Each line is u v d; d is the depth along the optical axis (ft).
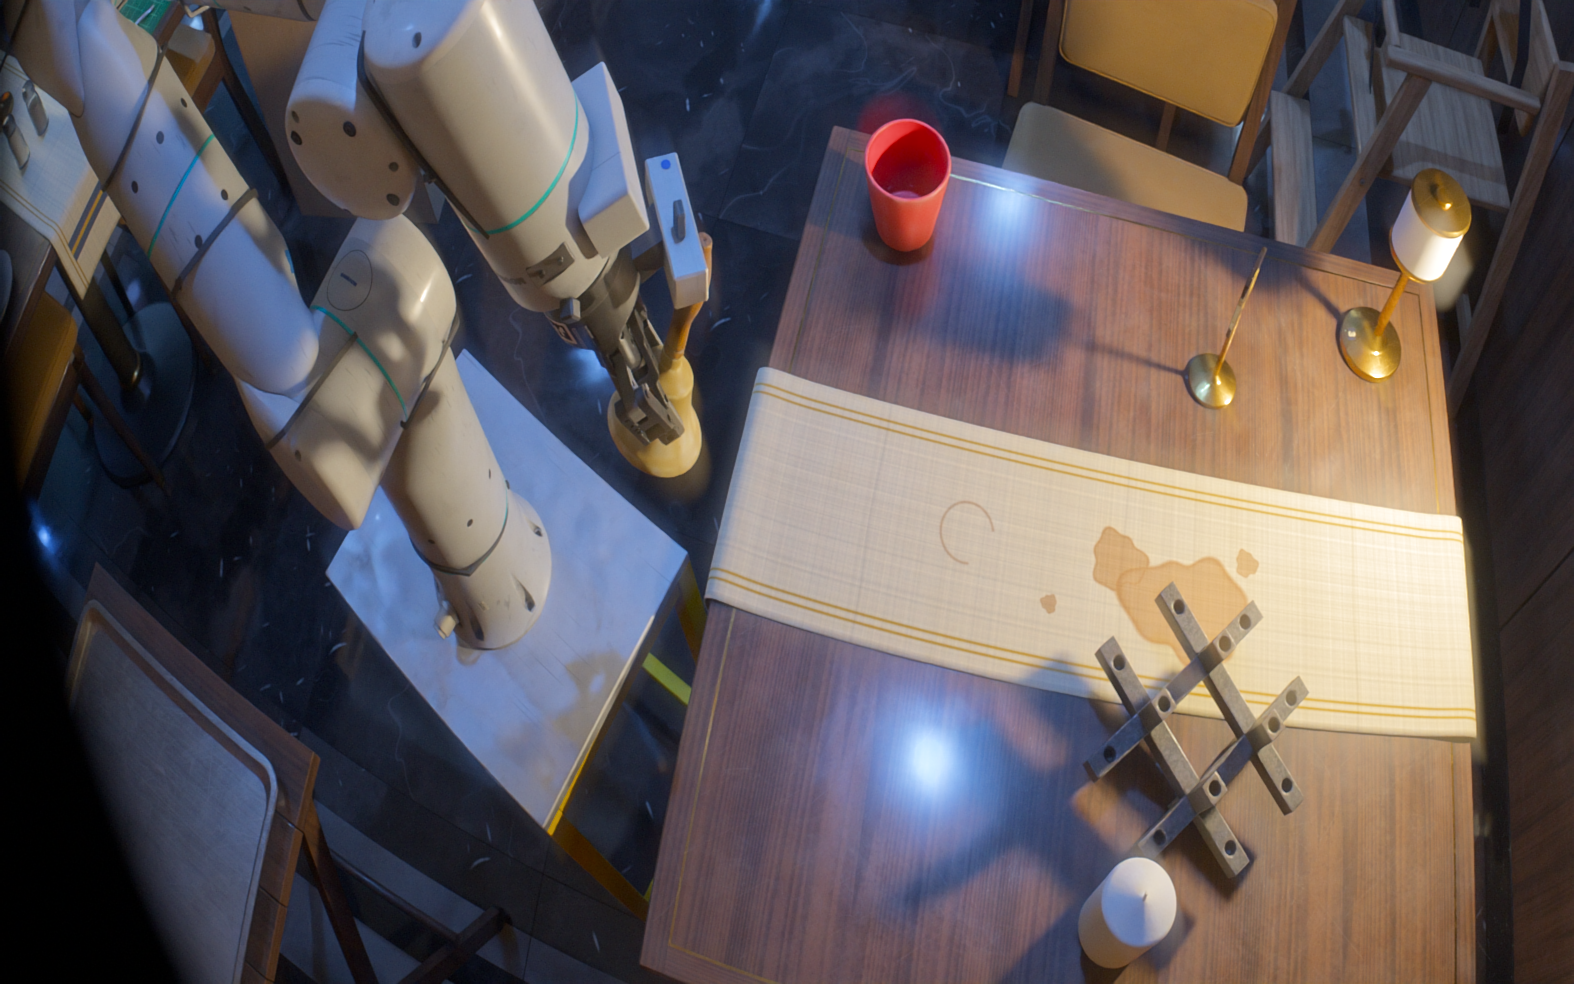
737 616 3.230
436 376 2.365
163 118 1.618
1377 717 3.435
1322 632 3.601
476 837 4.411
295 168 5.912
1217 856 2.957
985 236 4.321
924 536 3.543
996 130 8.073
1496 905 5.174
